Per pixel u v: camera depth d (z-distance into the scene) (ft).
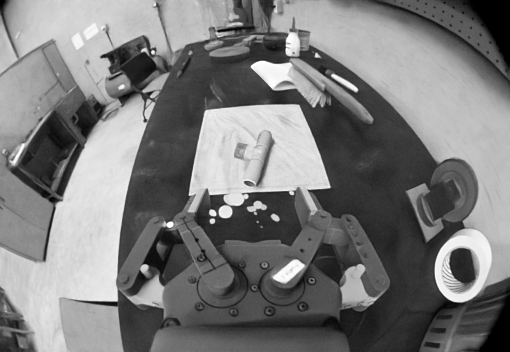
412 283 0.411
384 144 0.847
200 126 1.082
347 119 0.993
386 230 0.585
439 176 0.436
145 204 0.812
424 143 0.814
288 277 0.191
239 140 0.961
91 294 2.888
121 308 0.526
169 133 1.091
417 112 0.805
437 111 0.584
